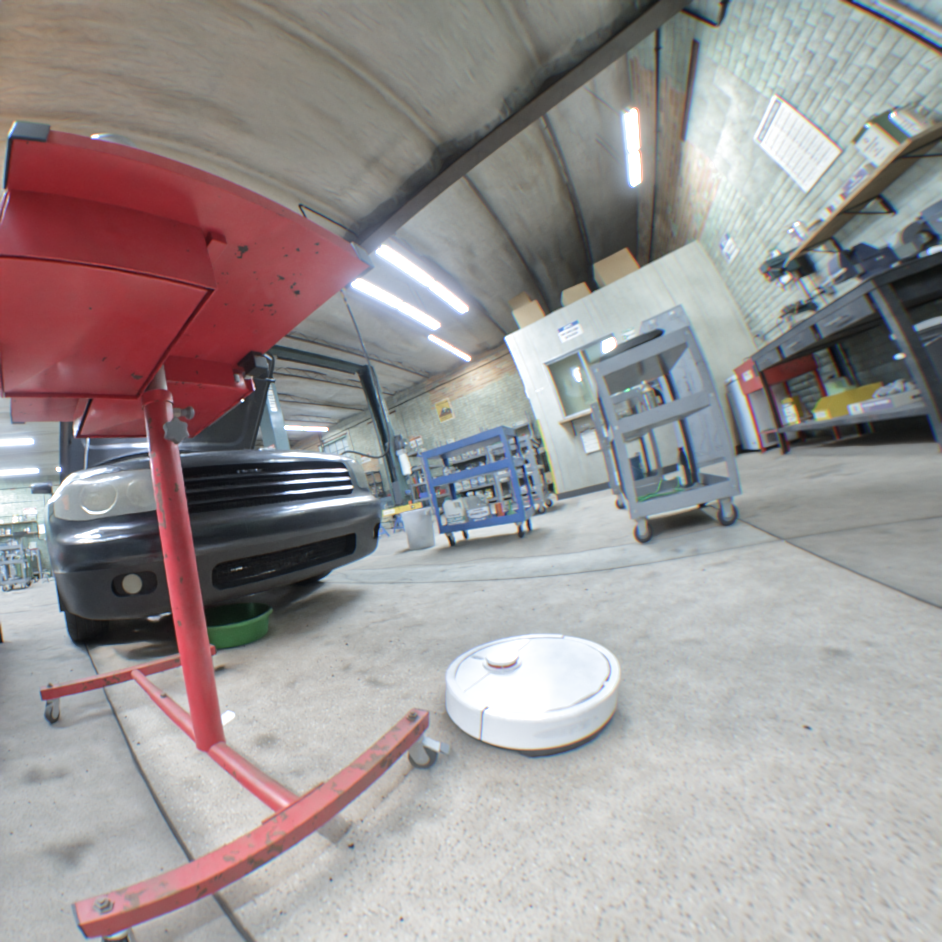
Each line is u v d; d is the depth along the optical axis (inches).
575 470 112.18
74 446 87.27
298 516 50.23
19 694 36.05
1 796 16.14
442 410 301.81
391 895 6.51
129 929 5.85
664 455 65.24
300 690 30.05
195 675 18.66
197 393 28.68
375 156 68.70
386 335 213.23
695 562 13.43
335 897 7.41
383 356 258.34
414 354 248.01
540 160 56.30
